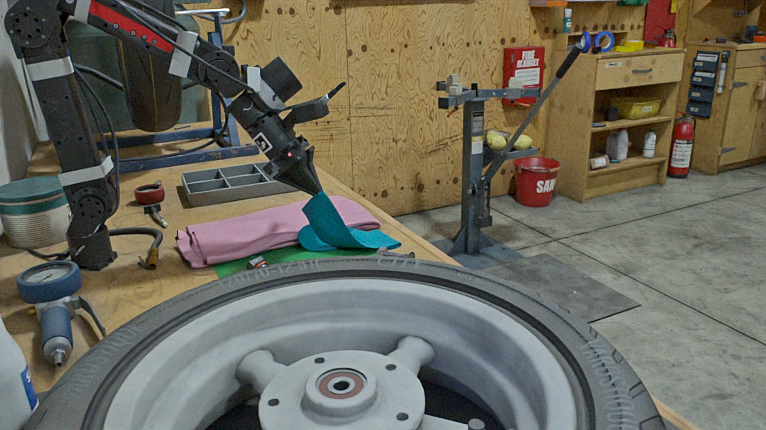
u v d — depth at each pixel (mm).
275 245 935
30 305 792
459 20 3316
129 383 431
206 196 1160
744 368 2024
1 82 1361
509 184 3853
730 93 3937
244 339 534
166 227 1058
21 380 509
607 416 372
